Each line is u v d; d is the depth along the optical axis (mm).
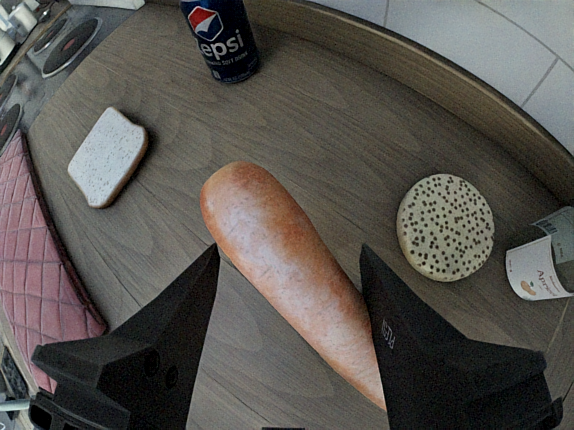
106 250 256
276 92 285
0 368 950
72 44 425
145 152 272
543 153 191
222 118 284
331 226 237
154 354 67
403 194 237
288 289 98
